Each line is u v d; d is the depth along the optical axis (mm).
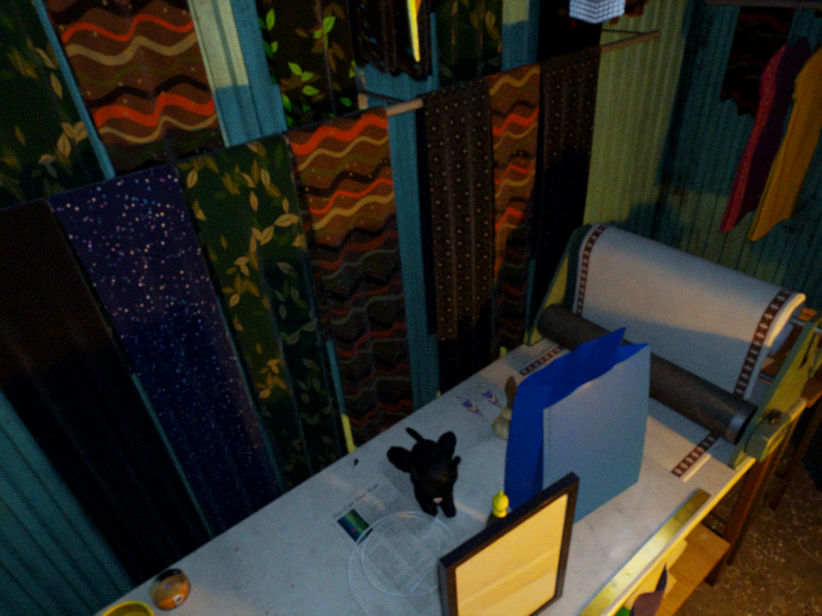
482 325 1705
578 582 989
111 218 916
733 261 2408
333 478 1214
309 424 1417
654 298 1289
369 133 1161
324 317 1363
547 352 1510
